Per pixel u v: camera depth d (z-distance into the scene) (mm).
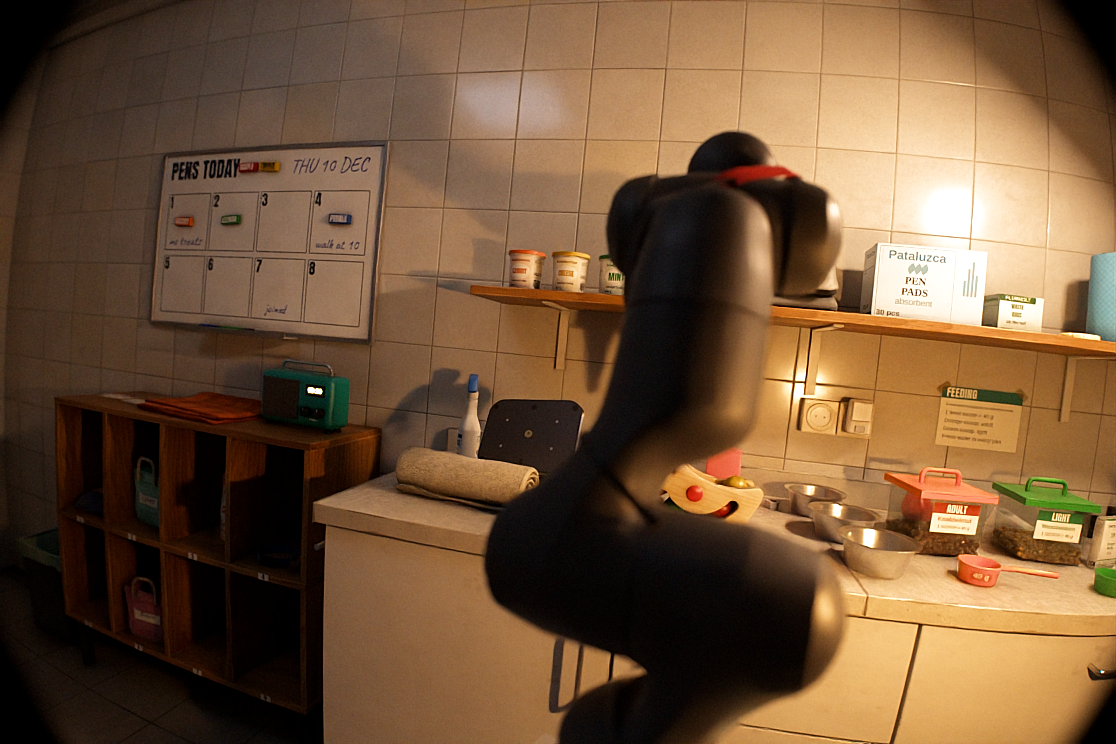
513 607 377
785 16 1326
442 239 1556
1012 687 762
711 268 368
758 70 1349
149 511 1528
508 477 1029
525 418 1156
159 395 1779
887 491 1309
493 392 1542
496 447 1151
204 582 1586
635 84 1419
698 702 315
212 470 1596
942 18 1238
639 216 476
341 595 1014
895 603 784
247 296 1698
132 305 1833
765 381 1382
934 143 1264
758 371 375
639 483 367
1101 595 786
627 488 352
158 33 1778
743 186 467
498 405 1196
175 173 1752
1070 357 1197
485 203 1523
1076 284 1201
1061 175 1195
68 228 1908
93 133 1865
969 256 1105
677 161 1405
